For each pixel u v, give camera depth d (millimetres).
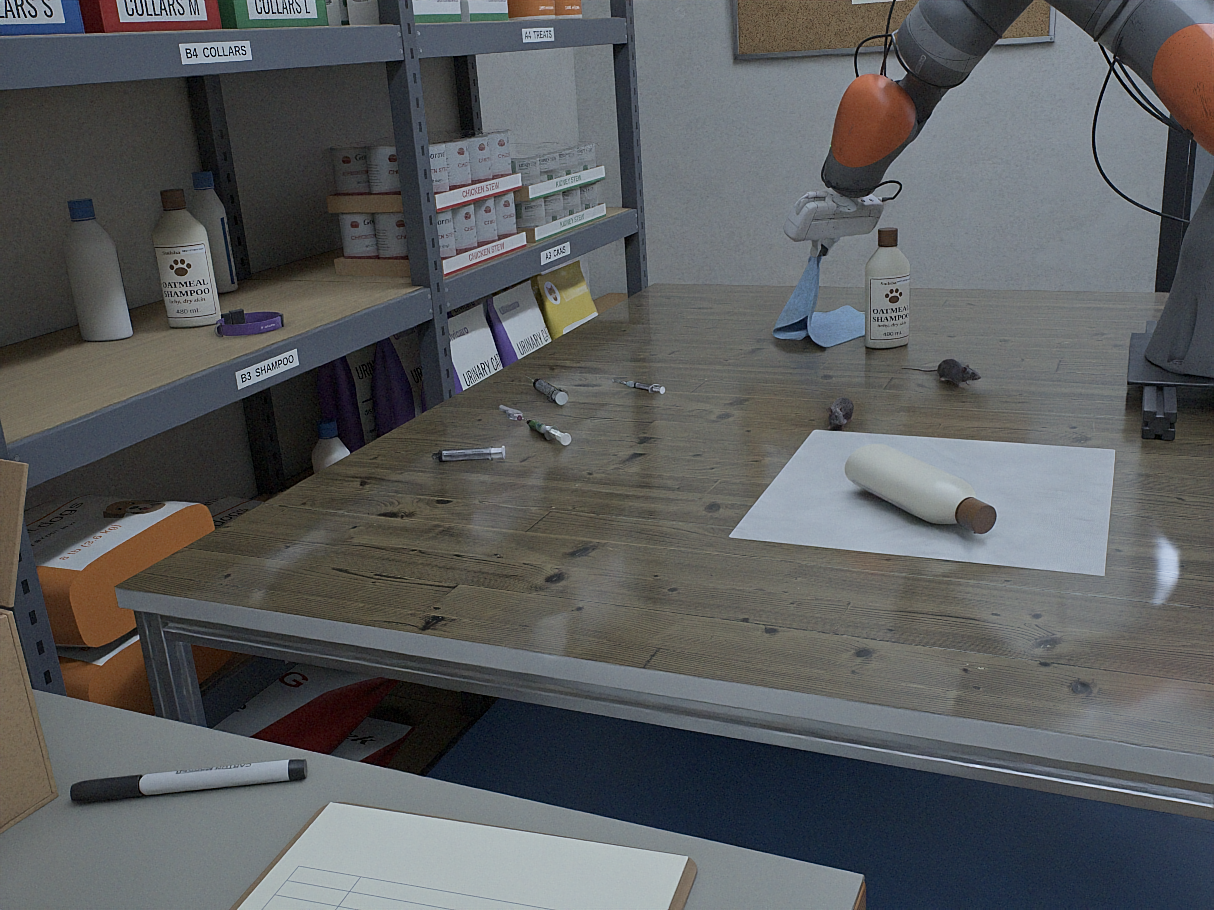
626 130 2743
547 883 622
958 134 3094
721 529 1386
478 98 2907
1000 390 1826
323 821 685
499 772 1898
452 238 2120
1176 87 1596
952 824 1704
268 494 2339
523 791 1846
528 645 1148
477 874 632
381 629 1204
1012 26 2951
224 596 1299
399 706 2365
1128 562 1235
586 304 2672
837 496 1457
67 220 1911
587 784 1852
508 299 2425
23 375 1609
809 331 2153
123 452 2053
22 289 1845
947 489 1324
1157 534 1296
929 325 2239
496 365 2309
